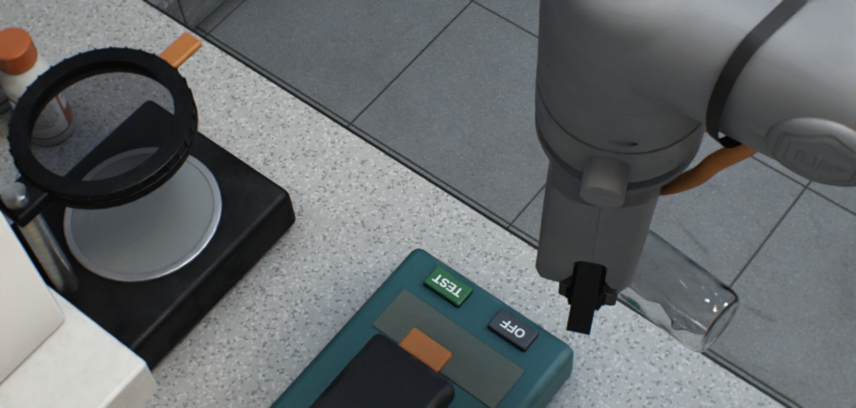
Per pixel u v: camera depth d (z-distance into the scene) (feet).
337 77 7.423
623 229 1.936
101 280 3.308
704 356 3.278
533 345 3.158
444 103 7.281
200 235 3.355
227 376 3.326
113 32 3.964
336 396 2.977
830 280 6.551
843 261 6.604
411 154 7.109
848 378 6.264
